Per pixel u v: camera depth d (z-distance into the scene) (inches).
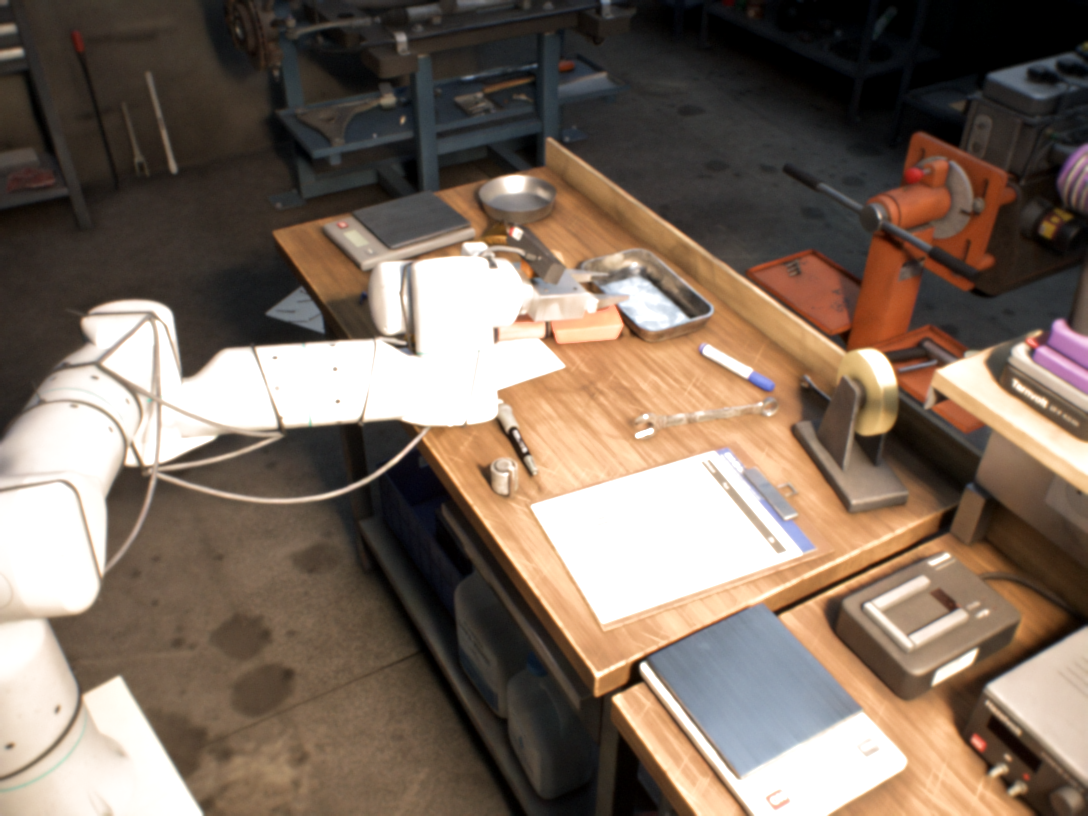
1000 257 87.84
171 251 142.71
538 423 57.10
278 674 86.29
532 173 82.32
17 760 35.92
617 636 45.30
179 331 126.99
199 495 103.61
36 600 31.20
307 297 132.59
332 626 90.39
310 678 86.00
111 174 160.73
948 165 83.90
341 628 90.22
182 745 80.87
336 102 148.04
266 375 47.74
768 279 100.14
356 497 89.58
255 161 165.97
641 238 73.73
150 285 135.55
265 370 47.81
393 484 85.19
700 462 54.33
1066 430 38.16
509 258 71.55
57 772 37.47
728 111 183.52
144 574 95.13
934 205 83.83
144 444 46.54
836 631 45.10
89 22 147.37
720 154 169.03
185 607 92.02
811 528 50.52
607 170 164.00
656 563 48.57
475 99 148.84
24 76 147.01
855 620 43.65
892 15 188.41
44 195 142.24
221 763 79.64
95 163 158.59
